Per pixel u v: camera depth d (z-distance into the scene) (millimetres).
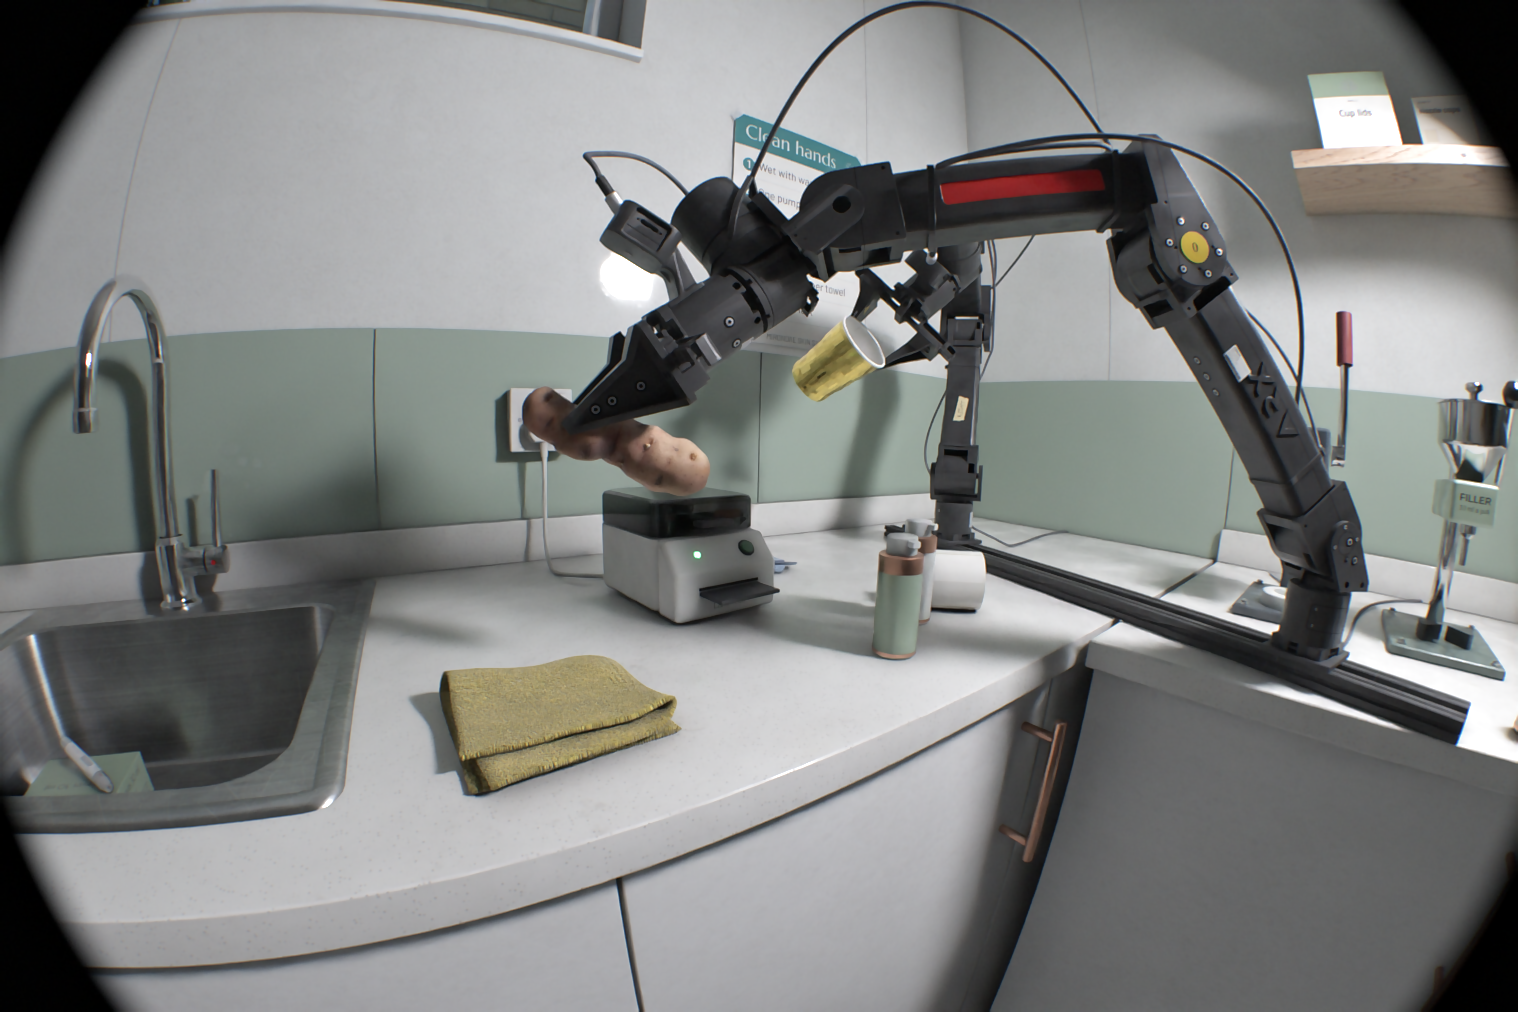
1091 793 509
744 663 443
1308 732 322
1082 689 581
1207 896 393
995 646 482
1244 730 383
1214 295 342
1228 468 823
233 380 497
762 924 334
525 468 743
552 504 773
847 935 397
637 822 245
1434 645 361
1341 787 304
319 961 171
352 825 209
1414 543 556
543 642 465
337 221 538
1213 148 735
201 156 403
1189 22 680
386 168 557
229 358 489
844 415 1067
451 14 528
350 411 594
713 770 294
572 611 552
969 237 374
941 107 1115
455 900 193
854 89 964
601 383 337
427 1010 203
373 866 187
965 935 542
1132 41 791
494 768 260
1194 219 300
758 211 378
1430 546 532
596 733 303
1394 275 528
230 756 444
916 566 441
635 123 739
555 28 616
